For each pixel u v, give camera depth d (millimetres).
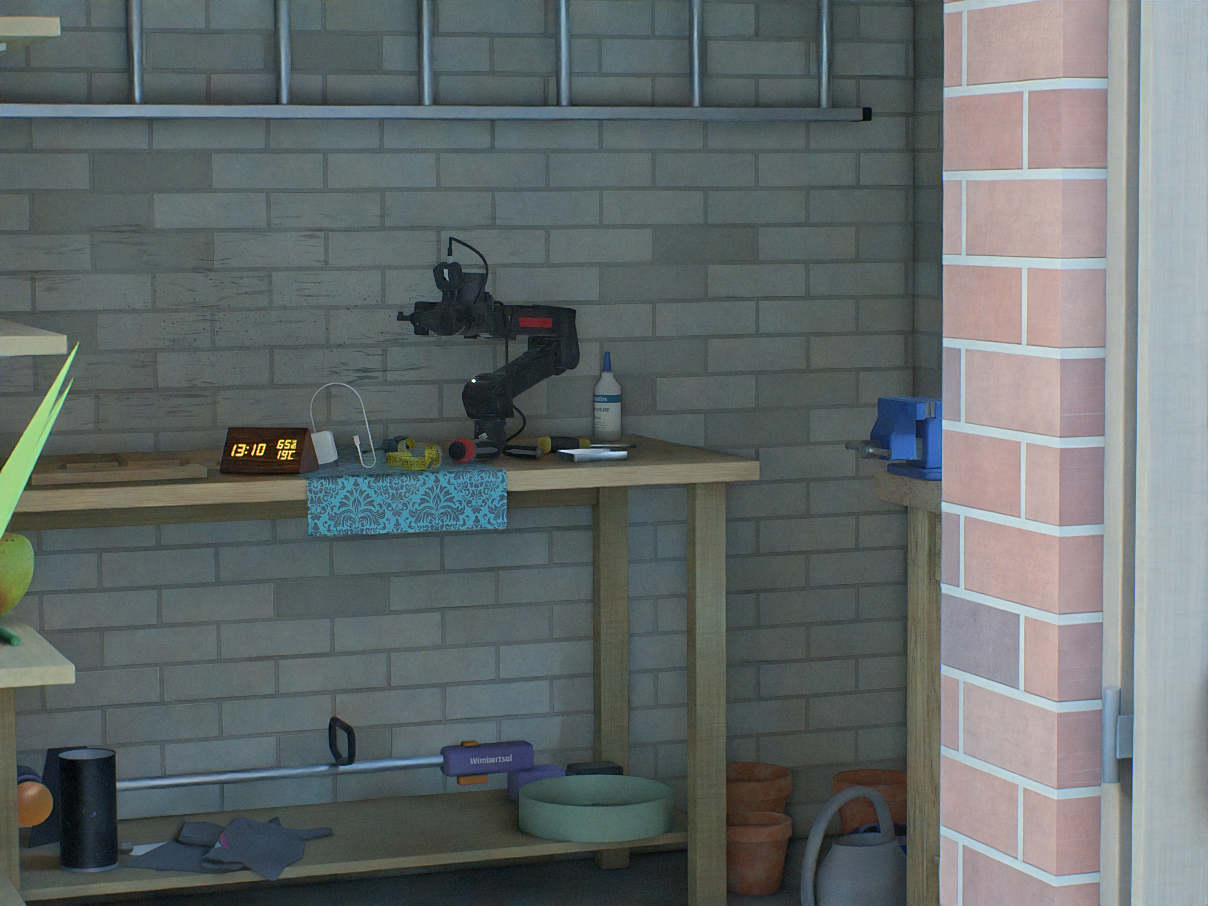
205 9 5326
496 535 5612
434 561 5572
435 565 5573
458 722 5616
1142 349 2331
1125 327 2356
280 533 5459
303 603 5486
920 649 4667
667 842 5199
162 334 5348
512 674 5647
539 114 5484
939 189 5756
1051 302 2381
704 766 5146
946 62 2544
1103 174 2371
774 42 5733
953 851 2588
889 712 5946
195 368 5375
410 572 5556
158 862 4971
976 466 2519
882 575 5915
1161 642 2348
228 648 5442
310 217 5429
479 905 5357
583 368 5647
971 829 2553
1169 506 2340
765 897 5405
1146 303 2322
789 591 5843
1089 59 2358
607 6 5603
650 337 5691
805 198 5784
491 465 5029
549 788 5375
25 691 5313
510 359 5592
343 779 5543
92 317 5300
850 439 5864
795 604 5851
